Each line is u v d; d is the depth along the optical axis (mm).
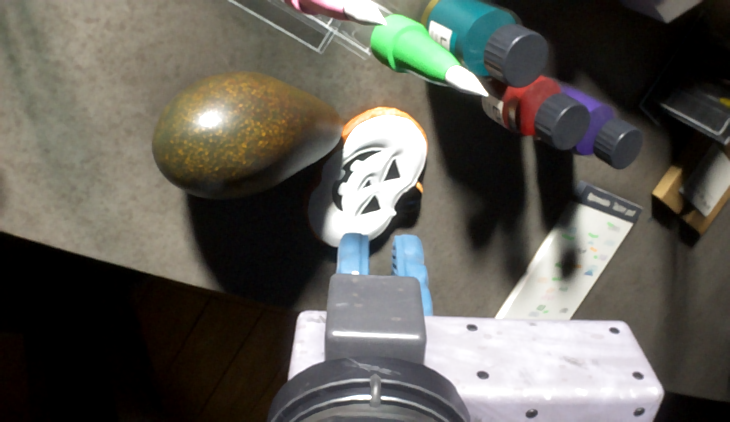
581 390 197
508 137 440
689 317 789
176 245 355
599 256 572
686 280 720
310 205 376
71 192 306
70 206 310
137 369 776
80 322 833
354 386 180
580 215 522
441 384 189
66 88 279
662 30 462
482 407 197
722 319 865
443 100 395
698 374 943
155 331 1502
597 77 453
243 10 303
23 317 866
